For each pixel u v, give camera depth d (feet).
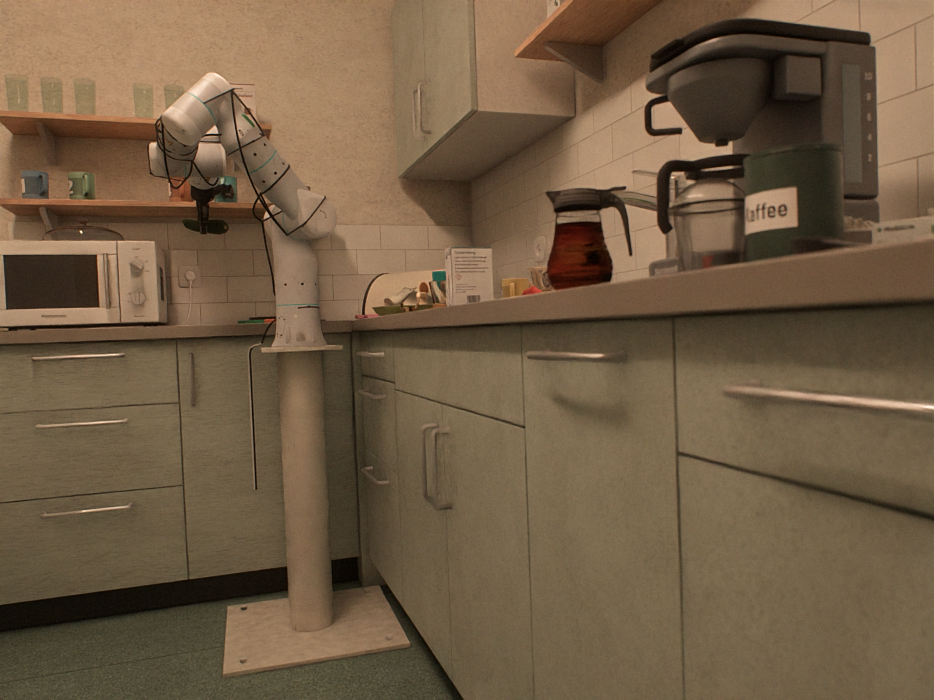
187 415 7.559
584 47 6.448
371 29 9.591
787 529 1.972
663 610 2.563
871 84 3.196
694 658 2.401
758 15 4.628
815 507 1.873
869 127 3.197
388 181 9.699
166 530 7.514
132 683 6.035
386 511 7.088
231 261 9.065
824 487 1.843
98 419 7.295
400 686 5.812
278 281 6.807
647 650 2.675
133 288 7.417
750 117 3.234
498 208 9.068
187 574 7.588
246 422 7.746
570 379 3.172
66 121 7.882
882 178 3.821
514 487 3.857
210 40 8.963
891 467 1.653
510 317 3.583
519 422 3.750
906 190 3.692
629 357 2.701
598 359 2.708
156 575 7.492
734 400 2.154
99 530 7.316
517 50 6.615
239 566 7.750
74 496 7.240
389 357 6.640
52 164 8.399
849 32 3.152
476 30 6.709
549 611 3.499
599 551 2.992
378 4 9.614
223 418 7.672
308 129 9.356
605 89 6.515
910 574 1.619
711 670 2.318
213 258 8.998
